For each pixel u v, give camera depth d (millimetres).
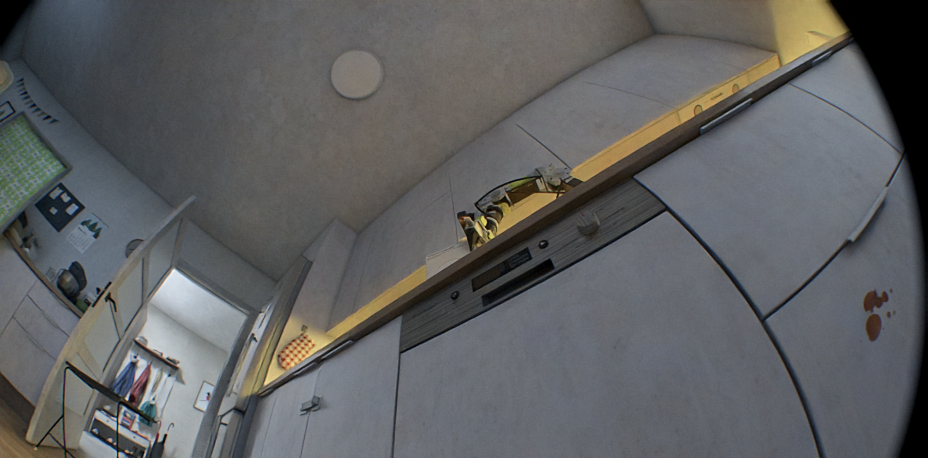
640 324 287
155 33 840
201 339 4103
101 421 1791
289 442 742
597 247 394
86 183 1236
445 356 507
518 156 1323
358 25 1282
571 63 1417
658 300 282
